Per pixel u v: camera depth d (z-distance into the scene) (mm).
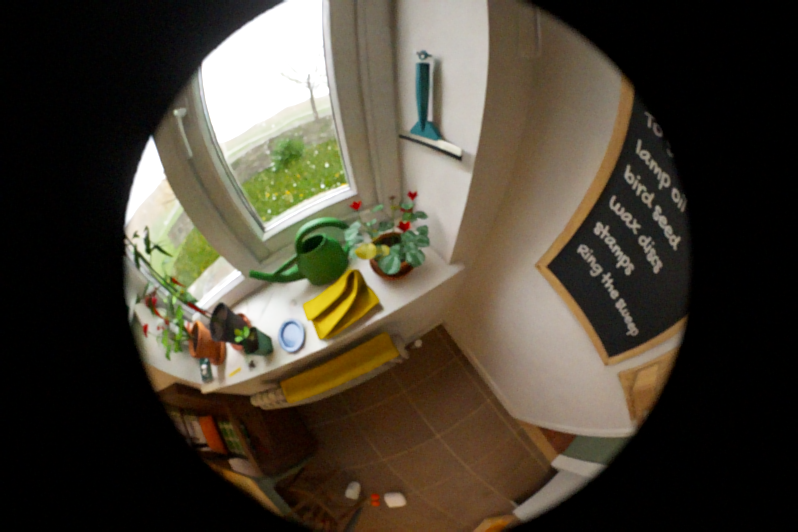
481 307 652
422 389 924
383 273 430
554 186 214
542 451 365
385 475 461
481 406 804
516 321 476
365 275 433
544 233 283
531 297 384
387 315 373
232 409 230
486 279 551
